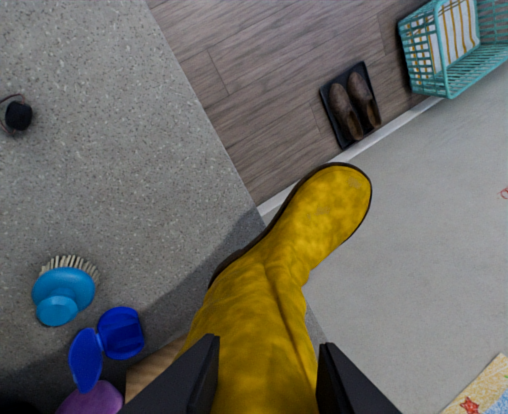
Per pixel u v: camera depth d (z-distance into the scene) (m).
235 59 1.178
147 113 0.315
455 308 0.668
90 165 0.312
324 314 0.809
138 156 0.327
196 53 1.119
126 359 0.413
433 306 0.694
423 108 1.532
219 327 0.142
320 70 1.326
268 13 1.163
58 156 0.299
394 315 0.718
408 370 0.609
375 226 0.999
